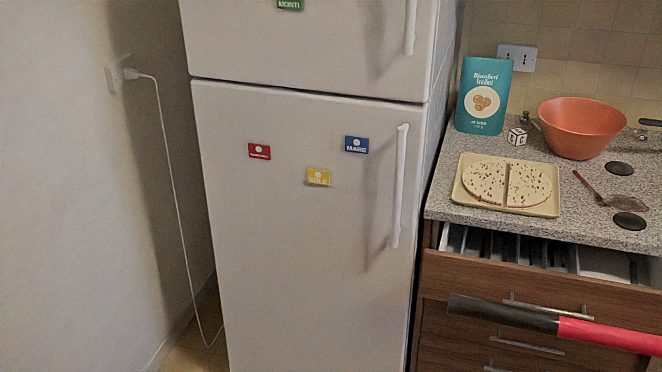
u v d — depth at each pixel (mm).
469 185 1633
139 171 1962
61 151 1590
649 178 1695
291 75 1447
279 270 1805
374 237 1638
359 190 1570
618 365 1722
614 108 1799
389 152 1484
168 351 2334
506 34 1892
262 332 1977
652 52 1805
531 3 1825
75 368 1796
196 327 2453
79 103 1630
